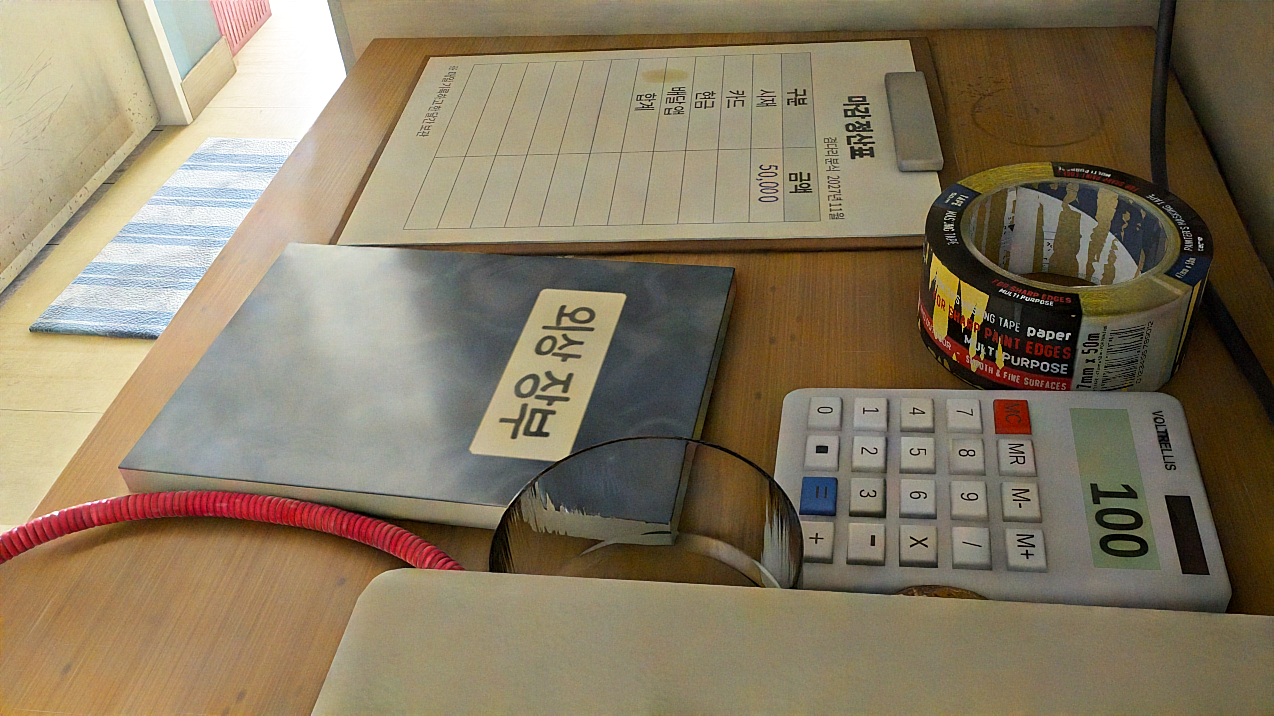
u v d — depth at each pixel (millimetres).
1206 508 386
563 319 502
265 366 492
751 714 207
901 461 417
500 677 217
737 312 519
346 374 484
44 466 1573
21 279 1935
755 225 564
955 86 666
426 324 507
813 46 710
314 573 420
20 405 1678
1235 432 439
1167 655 210
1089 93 648
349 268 545
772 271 541
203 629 404
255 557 428
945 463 417
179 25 2290
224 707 379
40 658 400
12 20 1888
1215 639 212
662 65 706
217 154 2205
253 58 2548
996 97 653
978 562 378
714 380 485
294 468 443
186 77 2308
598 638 223
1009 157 603
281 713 375
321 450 449
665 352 479
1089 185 491
